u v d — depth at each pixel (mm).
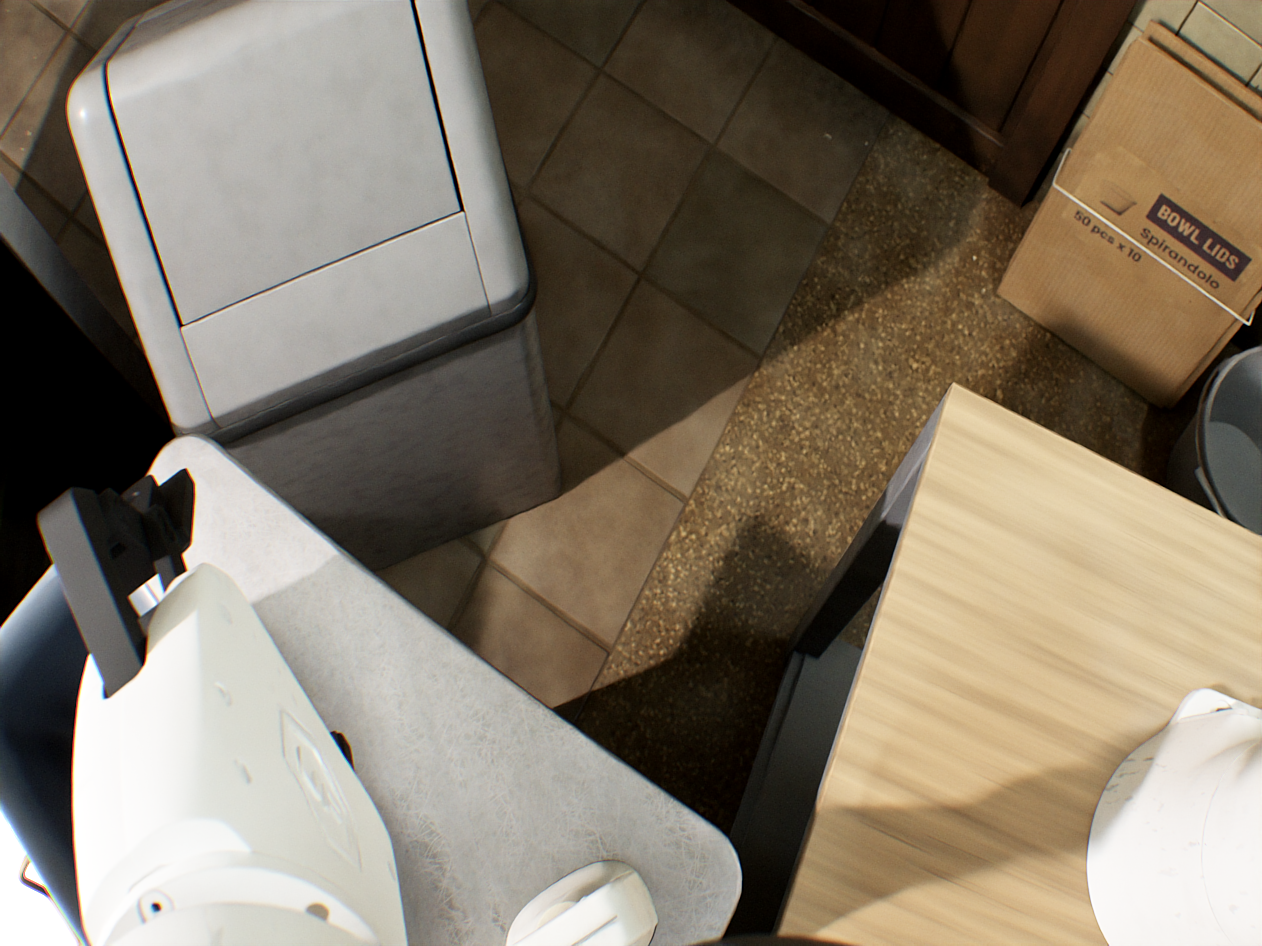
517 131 1869
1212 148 1536
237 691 285
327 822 304
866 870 763
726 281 1859
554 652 1681
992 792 788
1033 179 1886
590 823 728
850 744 782
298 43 961
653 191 1878
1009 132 1873
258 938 217
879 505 1079
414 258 1074
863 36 1884
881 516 1031
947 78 1854
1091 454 858
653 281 1844
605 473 1757
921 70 1873
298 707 328
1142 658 826
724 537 1760
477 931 700
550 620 1692
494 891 708
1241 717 737
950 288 1912
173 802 243
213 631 292
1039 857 781
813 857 760
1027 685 809
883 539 1074
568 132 1881
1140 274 1738
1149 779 762
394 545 1590
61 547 281
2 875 650
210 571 314
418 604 1667
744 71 1953
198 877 239
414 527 1564
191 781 248
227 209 987
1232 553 855
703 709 1694
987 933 763
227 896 243
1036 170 1865
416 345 1122
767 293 1864
